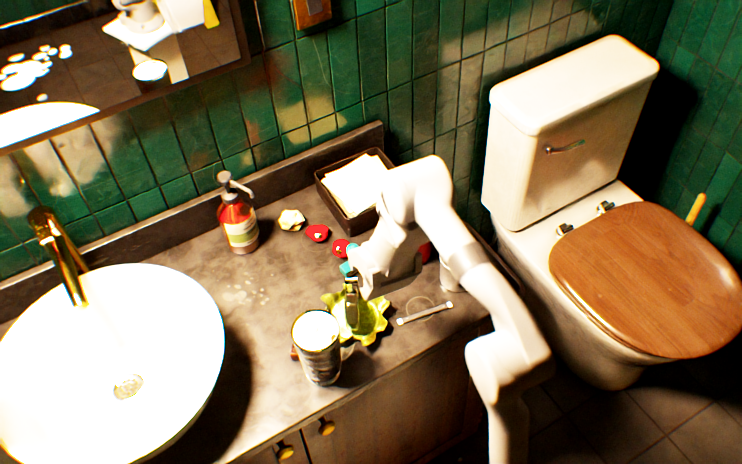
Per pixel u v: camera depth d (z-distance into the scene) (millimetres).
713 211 2008
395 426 1473
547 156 1629
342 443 1376
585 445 1877
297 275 1334
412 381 1354
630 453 1859
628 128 1758
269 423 1141
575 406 1951
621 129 1741
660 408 1940
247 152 1351
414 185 752
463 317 1263
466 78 1559
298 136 1396
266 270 1344
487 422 1927
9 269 1230
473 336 1367
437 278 1321
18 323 1130
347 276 1317
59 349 1186
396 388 1334
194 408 1023
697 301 1623
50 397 1140
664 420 1917
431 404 1502
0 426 1021
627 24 1763
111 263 1325
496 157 1701
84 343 1207
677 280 1663
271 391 1178
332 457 1381
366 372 1196
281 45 1222
